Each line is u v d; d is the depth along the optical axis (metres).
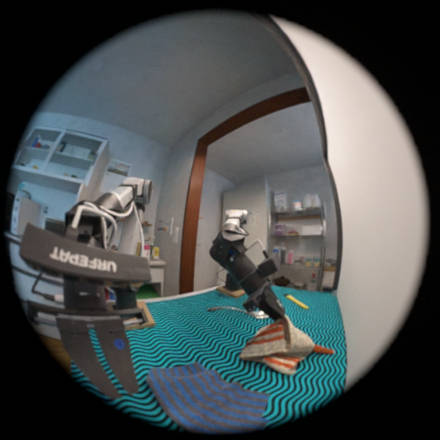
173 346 0.173
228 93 0.671
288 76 0.326
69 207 0.566
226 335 0.241
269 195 1.684
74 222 0.054
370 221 0.128
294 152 1.303
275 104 0.476
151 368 0.083
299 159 1.412
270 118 0.883
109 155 0.880
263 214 1.565
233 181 2.484
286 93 0.364
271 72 0.366
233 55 0.272
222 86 0.598
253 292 0.214
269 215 1.525
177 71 0.410
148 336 0.183
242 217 0.489
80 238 0.081
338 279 0.360
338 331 0.123
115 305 0.236
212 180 2.104
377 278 0.067
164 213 1.142
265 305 0.212
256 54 0.228
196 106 0.833
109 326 0.053
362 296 0.104
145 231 1.246
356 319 0.084
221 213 2.230
